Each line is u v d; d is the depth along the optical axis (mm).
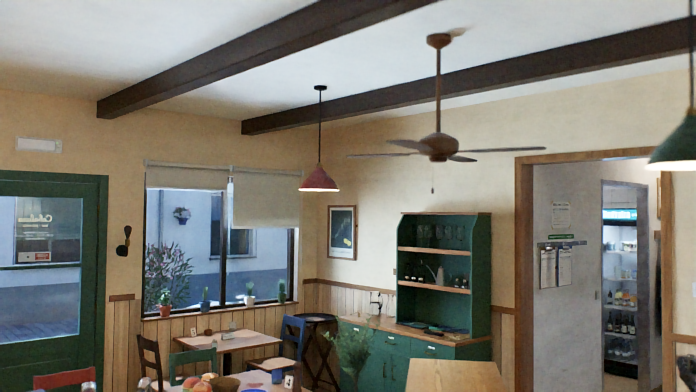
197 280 11130
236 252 11979
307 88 4063
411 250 4698
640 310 5779
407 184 5106
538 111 4135
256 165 5608
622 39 2743
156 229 10620
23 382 4232
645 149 3548
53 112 4402
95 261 4585
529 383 4230
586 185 4916
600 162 5101
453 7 2448
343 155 5801
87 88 4140
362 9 2159
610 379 6365
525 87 3959
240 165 5489
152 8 2498
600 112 3785
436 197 4843
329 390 5850
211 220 11611
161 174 4945
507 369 4261
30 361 4272
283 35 2565
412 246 4936
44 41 3002
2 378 4143
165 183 4968
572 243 4723
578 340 4764
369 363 4737
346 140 5772
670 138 1813
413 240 4946
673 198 3427
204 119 5247
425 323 4703
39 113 4337
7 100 4198
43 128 4353
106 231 4635
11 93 4216
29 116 4292
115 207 4698
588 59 2869
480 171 4506
